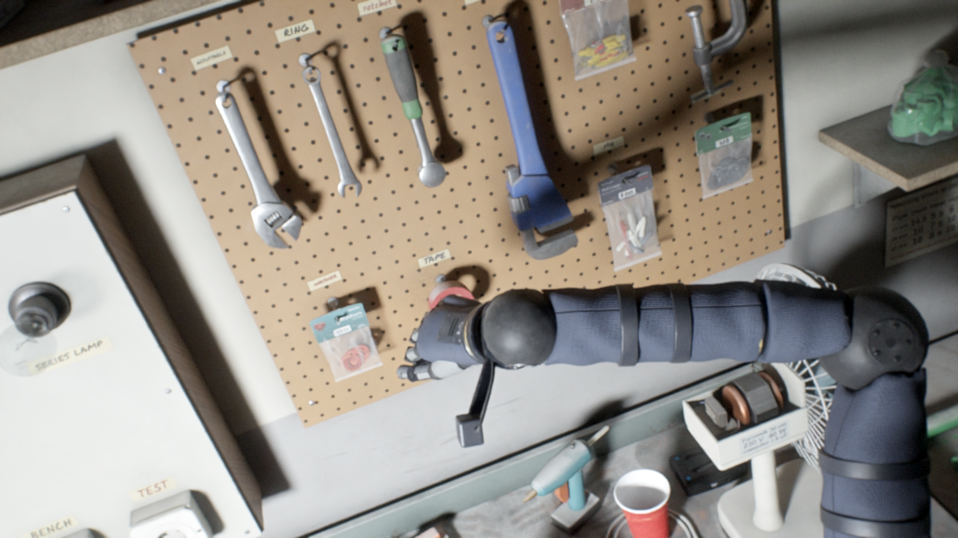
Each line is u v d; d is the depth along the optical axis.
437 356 0.906
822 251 1.453
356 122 1.104
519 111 1.099
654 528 1.263
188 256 1.151
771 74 1.238
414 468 1.429
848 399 0.780
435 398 1.373
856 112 1.340
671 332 0.759
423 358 0.929
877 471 0.742
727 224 1.341
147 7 0.795
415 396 1.361
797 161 1.352
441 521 1.449
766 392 1.106
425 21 1.068
